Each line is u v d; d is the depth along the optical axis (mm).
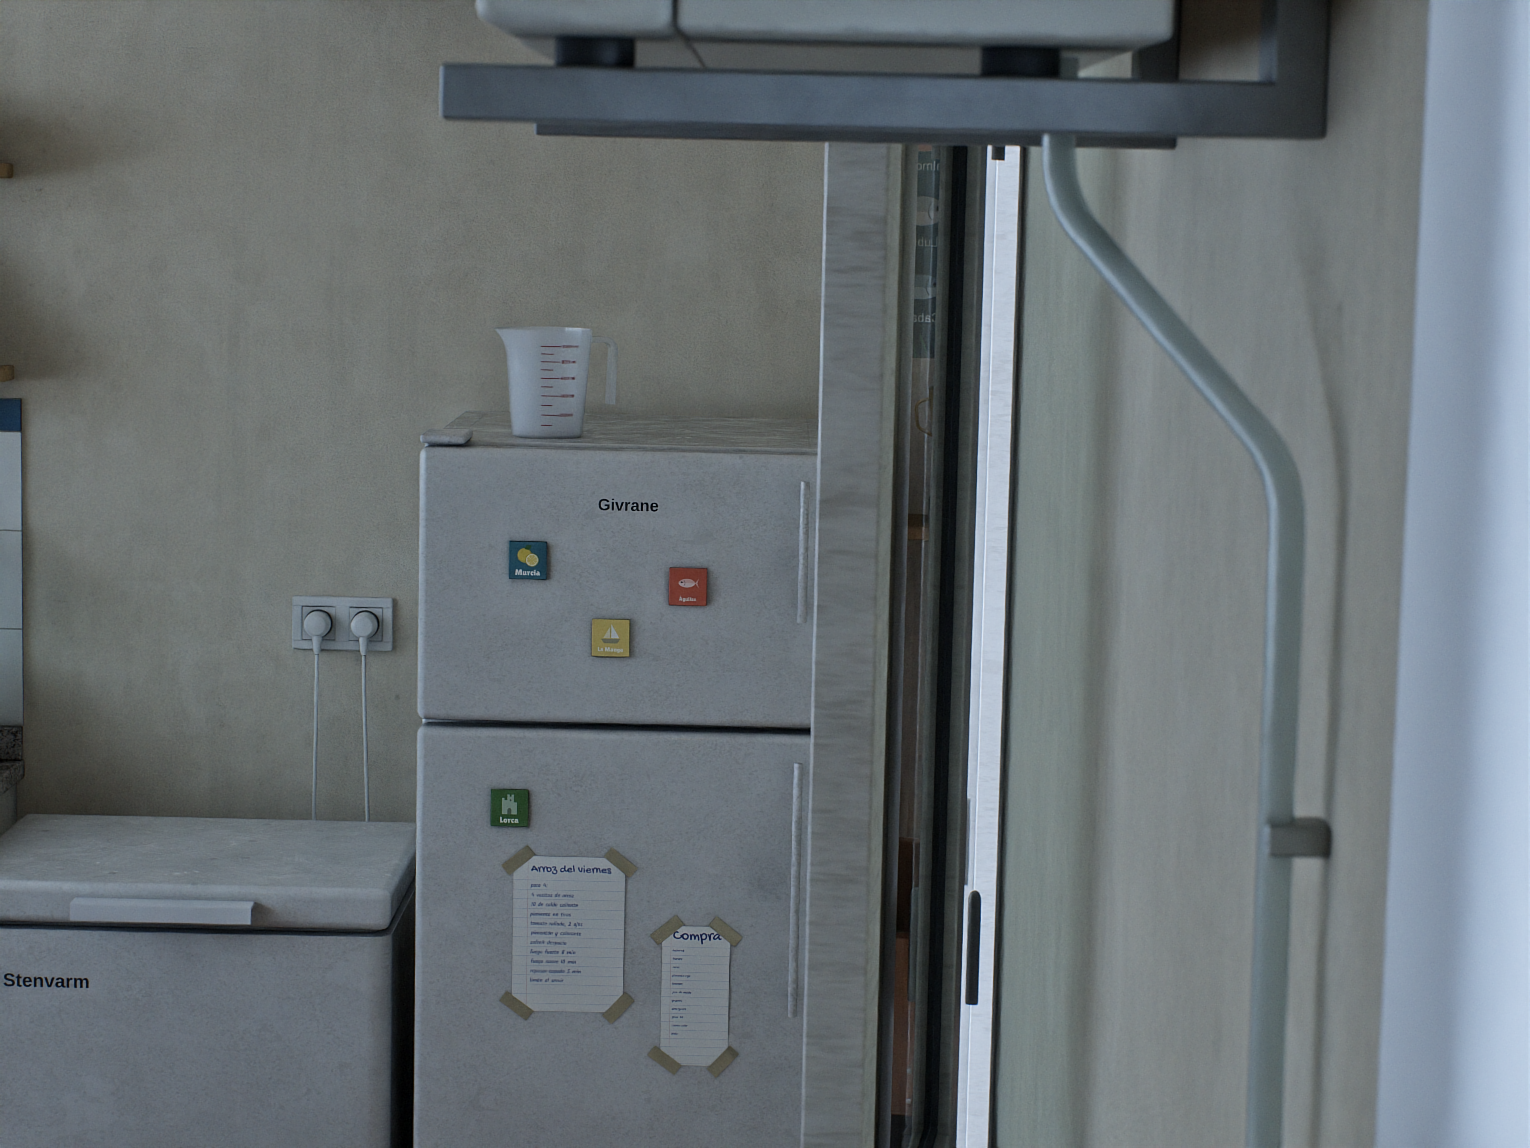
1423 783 1089
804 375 4772
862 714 2081
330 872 4341
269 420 4786
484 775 4201
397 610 4821
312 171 4739
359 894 4243
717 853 4212
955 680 2828
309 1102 4281
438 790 4204
